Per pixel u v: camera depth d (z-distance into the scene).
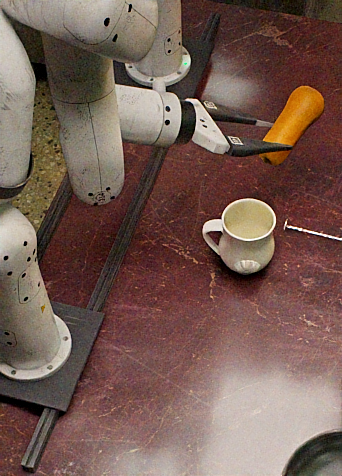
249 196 1.352
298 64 1.508
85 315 1.210
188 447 1.127
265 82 1.487
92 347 1.213
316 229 1.313
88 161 1.019
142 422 1.148
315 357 1.194
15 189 0.862
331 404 1.155
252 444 1.127
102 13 0.736
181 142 1.116
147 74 1.447
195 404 1.160
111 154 1.022
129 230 1.296
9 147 0.824
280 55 1.522
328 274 1.268
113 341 1.217
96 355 1.206
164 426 1.144
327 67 1.502
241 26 1.566
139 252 1.299
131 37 0.816
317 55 1.519
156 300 1.252
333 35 1.546
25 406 1.166
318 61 1.511
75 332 1.195
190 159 1.397
